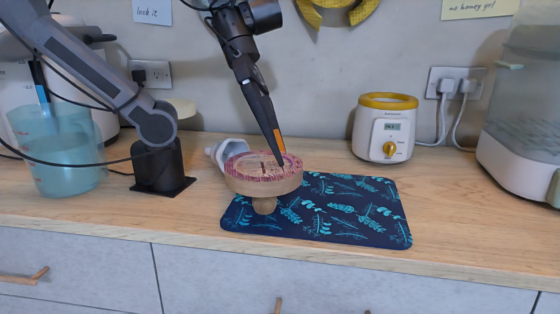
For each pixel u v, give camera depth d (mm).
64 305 600
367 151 703
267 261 479
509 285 419
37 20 458
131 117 520
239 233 483
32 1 453
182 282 526
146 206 552
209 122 927
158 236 492
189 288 529
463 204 561
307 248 453
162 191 591
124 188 611
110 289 562
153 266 524
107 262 538
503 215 530
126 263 532
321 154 767
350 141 850
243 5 529
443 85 754
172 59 876
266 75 848
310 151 785
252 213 524
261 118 481
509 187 582
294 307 504
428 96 791
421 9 731
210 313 542
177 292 537
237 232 485
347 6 754
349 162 724
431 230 491
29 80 660
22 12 446
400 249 446
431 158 746
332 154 768
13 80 663
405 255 439
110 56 904
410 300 461
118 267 538
